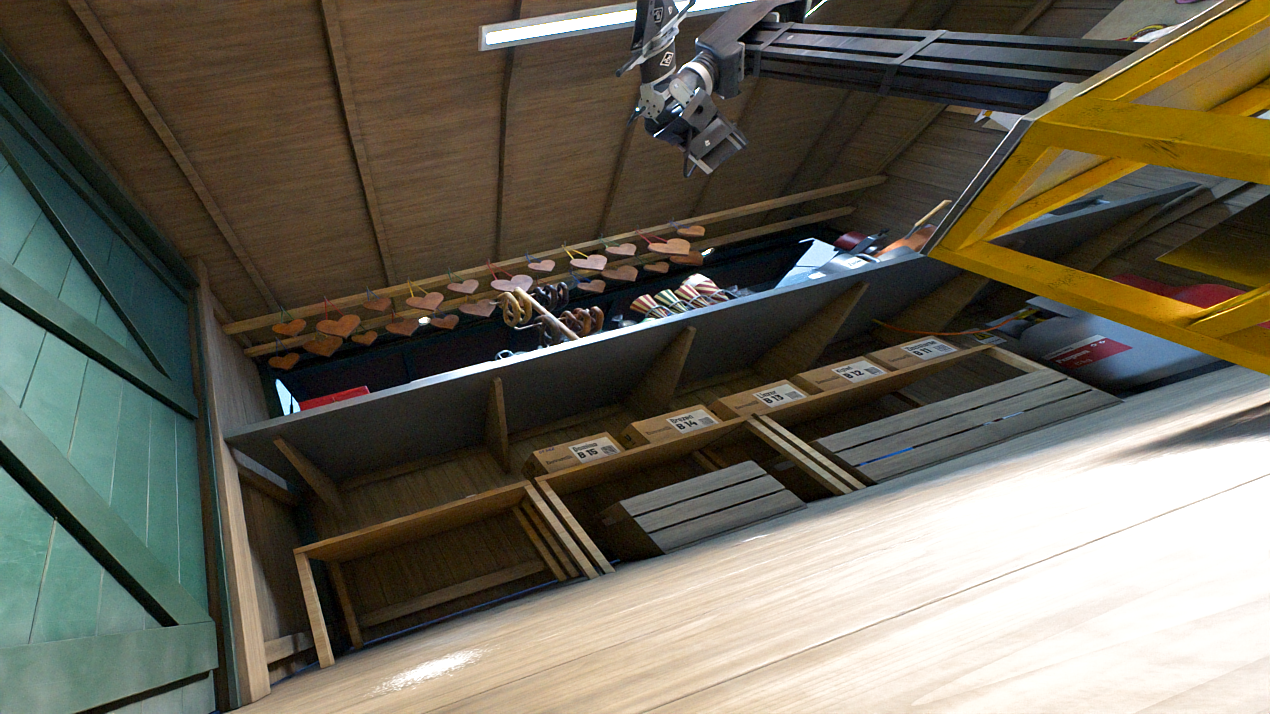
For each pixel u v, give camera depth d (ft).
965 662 0.447
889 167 7.604
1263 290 1.374
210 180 5.384
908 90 2.050
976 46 1.809
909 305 6.031
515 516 4.942
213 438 3.642
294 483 5.251
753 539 2.382
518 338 8.994
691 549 3.080
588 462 4.064
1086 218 4.968
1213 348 1.569
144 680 1.824
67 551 1.835
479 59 5.025
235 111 4.789
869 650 0.547
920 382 6.064
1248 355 1.506
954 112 6.647
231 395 5.171
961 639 0.499
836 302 4.949
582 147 6.488
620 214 7.875
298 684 2.495
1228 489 0.720
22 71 3.286
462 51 4.889
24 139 3.211
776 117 7.042
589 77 5.637
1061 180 1.862
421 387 3.911
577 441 4.593
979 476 1.942
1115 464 1.223
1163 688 0.324
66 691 1.481
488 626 2.310
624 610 1.435
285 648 3.149
